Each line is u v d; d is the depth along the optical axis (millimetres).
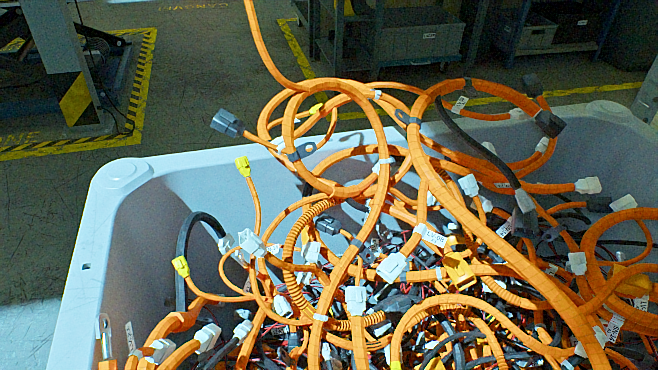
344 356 642
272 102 731
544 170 896
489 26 2912
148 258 690
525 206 489
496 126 784
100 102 2447
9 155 2094
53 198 1856
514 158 848
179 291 571
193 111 2467
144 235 669
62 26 1918
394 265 429
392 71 2960
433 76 2916
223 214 740
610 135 826
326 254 671
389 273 427
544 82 2899
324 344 509
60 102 2128
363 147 697
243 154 693
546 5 3212
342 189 561
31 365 1268
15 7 2717
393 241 907
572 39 3126
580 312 445
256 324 541
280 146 571
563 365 516
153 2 4059
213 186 698
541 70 3054
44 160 2069
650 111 860
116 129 2283
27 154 2104
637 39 2926
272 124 711
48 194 1876
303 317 538
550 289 452
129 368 324
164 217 695
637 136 786
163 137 2250
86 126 2242
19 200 1840
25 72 2286
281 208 767
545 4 3205
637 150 791
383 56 2692
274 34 3455
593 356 430
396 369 484
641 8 2860
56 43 1955
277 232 800
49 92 2613
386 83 738
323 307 509
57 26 1913
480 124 786
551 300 452
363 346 434
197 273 808
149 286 697
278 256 841
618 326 543
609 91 2826
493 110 2570
